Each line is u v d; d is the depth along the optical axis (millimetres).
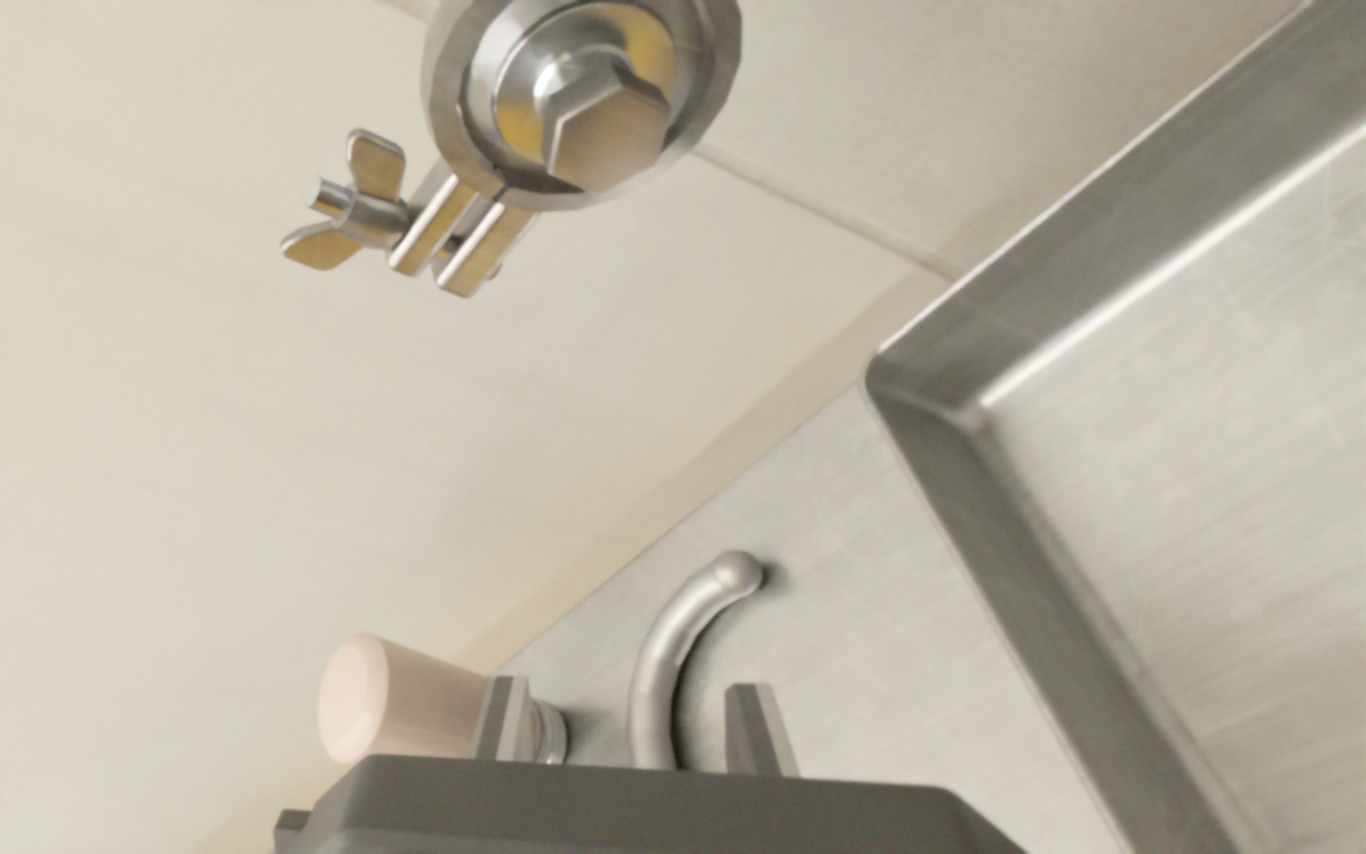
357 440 520
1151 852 250
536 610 626
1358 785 252
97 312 461
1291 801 262
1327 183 291
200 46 374
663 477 541
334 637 645
